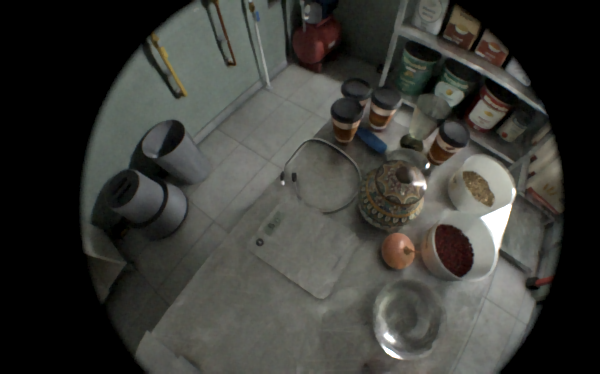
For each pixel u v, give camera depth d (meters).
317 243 0.487
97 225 1.226
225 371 0.399
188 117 1.481
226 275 0.475
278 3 1.499
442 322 0.397
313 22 1.624
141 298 1.230
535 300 1.235
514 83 1.116
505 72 1.155
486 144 1.528
